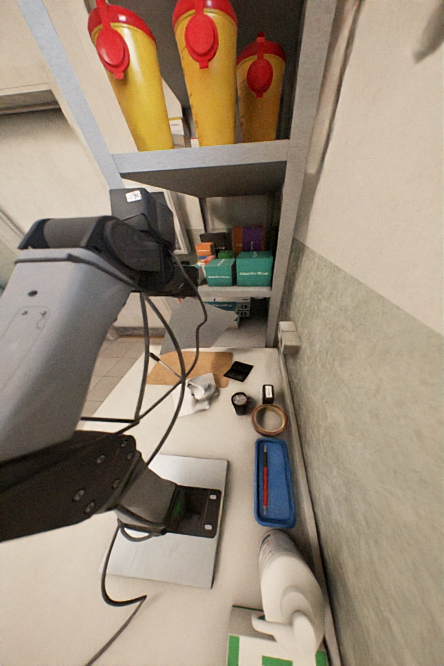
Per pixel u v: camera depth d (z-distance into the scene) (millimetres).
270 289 549
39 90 692
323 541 270
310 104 261
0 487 77
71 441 135
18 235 1251
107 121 751
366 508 174
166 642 241
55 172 988
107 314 136
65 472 104
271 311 608
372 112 183
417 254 127
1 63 655
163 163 325
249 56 307
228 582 278
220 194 786
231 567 290
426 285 120
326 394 275
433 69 119
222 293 562
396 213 147
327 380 273
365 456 178
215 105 298
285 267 473
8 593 278
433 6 121
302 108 264
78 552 309
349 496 204
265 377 620
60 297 110
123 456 151
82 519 116
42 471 91
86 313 119
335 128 272
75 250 118
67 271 115
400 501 135
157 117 319
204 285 605
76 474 111
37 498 91
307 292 391
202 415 512
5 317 109
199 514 324
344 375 223
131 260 152
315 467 312
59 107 782
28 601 271
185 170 344
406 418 132
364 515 176
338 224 252
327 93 309
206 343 657
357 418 193
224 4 234
